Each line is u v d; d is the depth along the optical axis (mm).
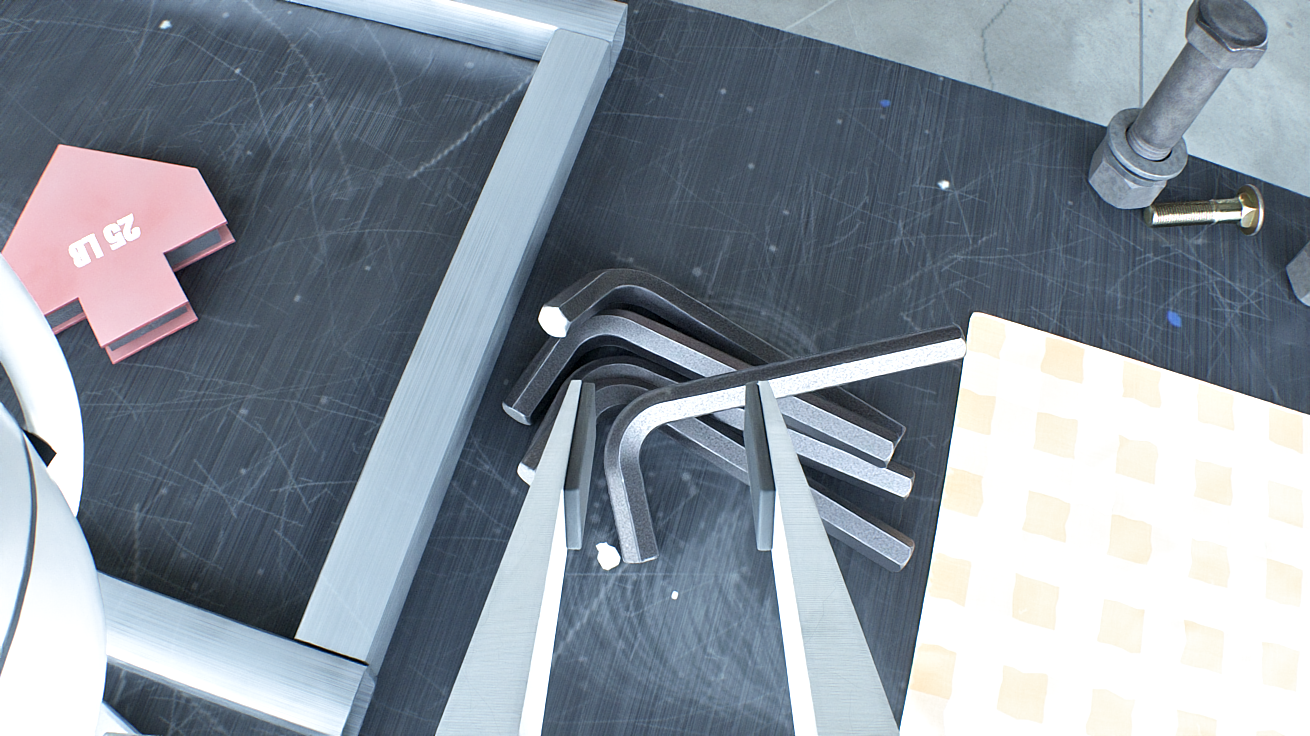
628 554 369
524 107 433
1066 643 376
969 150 475
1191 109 405
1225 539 398
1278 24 1803
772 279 435
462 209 439
